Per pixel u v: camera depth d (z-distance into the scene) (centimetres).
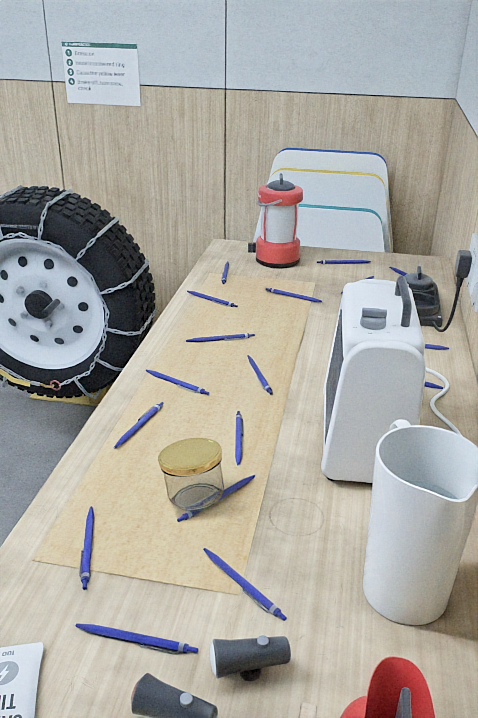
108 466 97.9
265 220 162.2
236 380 119.5
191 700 61.4
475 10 180.3
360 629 74.0
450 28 195.3
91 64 219.7
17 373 222.5
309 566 81.9
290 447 102.8
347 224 196.7
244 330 136.6
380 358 83.7
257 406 112.3
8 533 210.0
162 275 252.6
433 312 139.4
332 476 93.7
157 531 86.5
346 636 73.2
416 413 86.9
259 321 140.4
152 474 96.4
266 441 103.8
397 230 227.1
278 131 218.8
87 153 235.0
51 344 222.0
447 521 64.5
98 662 69.9
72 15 213.7
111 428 106.4
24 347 223.4
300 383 119.2
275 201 158.0
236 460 98.5
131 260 203.6
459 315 144.7
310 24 201.8
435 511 64.6
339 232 198.3
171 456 88.1
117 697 66.6
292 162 210.8
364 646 72.1
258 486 94.5
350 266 168.8
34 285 210.3
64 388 221.6
